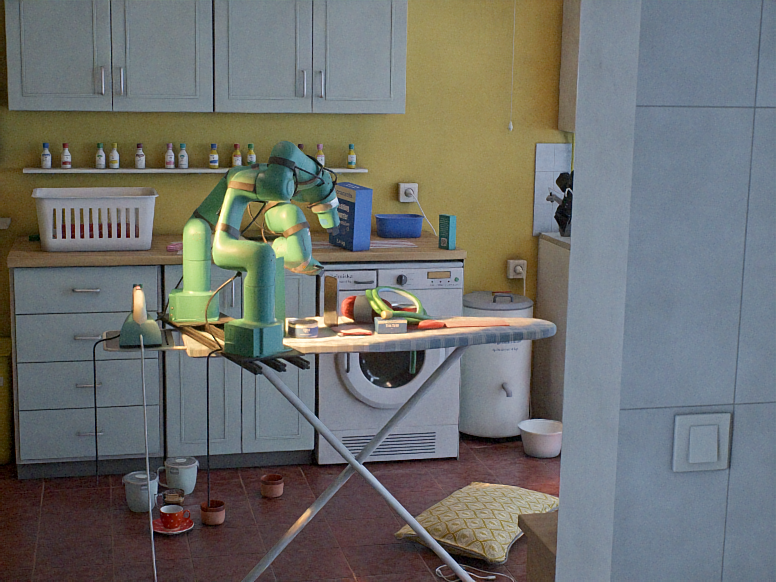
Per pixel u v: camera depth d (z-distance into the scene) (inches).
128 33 193.19
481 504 172.33
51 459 192.20
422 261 200.98
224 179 144.32
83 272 187.46
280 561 163.72
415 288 199.73
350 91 202.74
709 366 65.74
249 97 199.14
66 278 187.05
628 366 64.67
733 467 67.17
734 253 64.88
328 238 211.15
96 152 207.63
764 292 65.69
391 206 220.76
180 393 194.07
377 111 204.34
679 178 63.42
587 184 68.52
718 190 64.03
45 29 190.41
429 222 217.81
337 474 198.95
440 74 218.48
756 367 66.39
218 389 195.42
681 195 63.61
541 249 226.65
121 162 208.84
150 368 192.38
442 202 222.76
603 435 67.13
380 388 200.50
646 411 65.38
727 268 64.94
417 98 218.32
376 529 175.60
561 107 222.83
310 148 215.63
